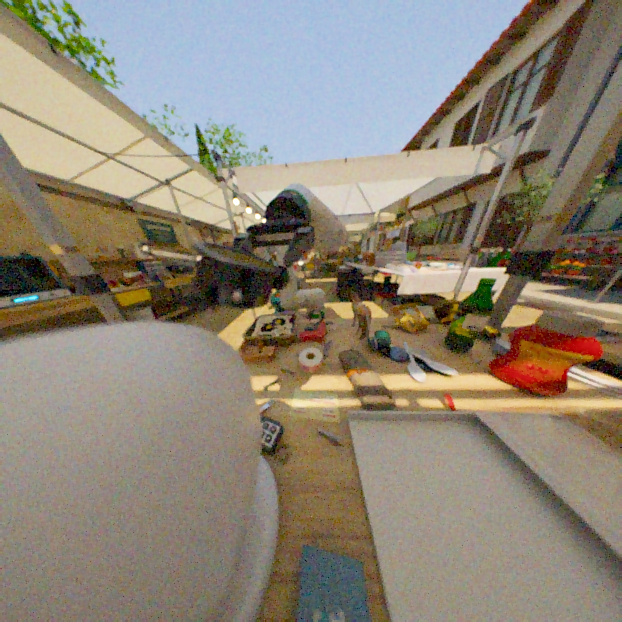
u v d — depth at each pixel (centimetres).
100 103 102.2
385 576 12.6
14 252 131.7
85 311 171.7
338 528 15.3
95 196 183.0
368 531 15.0
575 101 283.8
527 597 11.6
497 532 14.2
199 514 5.2
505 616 11.0
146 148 153.9
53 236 43.0
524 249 42.5
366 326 41.4
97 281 51.1
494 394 28.0
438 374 33.0
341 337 49.5
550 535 13.9
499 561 12.9
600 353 21.7
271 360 39.9
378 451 20.5
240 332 191.9
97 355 5.1
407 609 11.4
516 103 342.9
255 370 37.2
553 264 286.0
